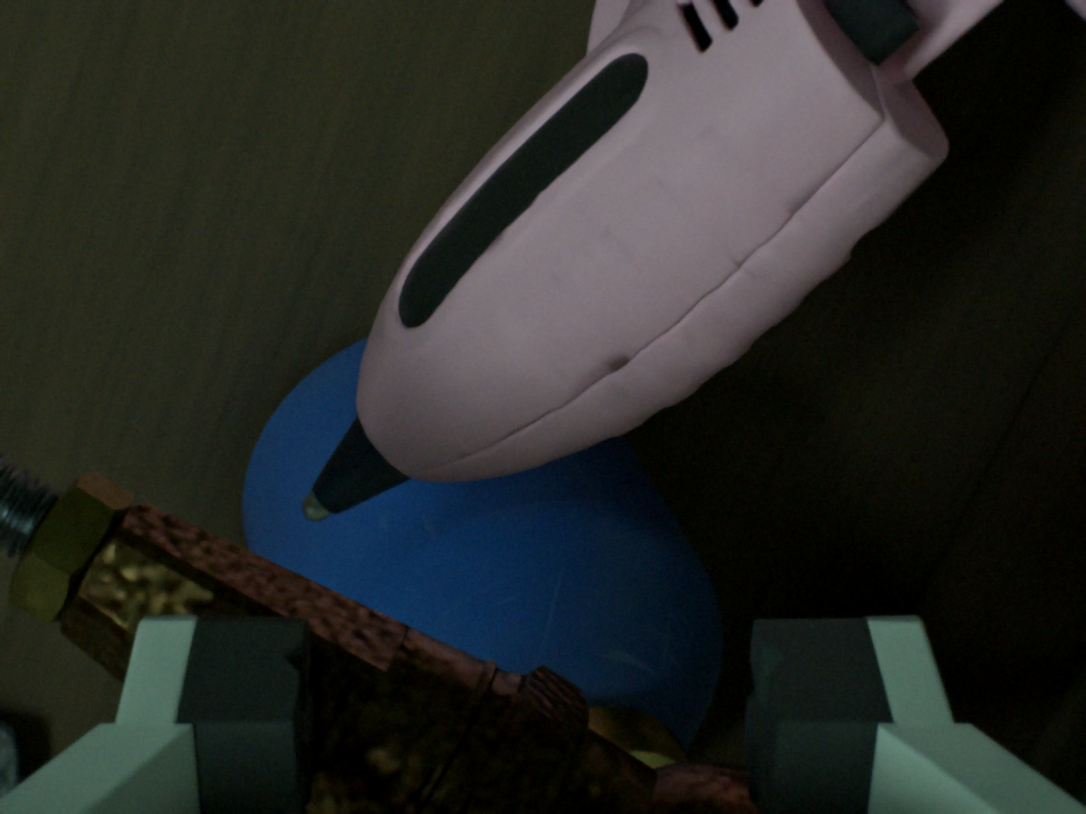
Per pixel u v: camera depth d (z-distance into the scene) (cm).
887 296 45.1
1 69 36.5
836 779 17.6
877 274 44.7
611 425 27.3
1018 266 45.8
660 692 36.4
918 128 26.1
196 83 37.8
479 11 38.7
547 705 19.9
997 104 43.4
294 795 18.0
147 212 38.8
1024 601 46.6
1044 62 43.2
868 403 46.6
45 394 40.1
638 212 25.4
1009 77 43.1
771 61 24.9
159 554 19.8
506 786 19.3
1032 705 45.8
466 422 27.3
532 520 36.2
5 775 43.0
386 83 38.9
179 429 41.5
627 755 20.4
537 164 26.6
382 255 40.8
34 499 20.1
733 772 20.3
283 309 40.8
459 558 35.9
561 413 27.0
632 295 25.7
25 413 40.2
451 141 40.0
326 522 38.3
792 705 17.5
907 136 25.6
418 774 19.3
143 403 40.9
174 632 18.3
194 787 17.5
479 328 26.5
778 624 18.5
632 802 19.8
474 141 40.1
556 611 35.8
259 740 17.3
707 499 46.6
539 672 20.7
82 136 37.6
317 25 37.9
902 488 48.2
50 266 38.8
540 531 36.2
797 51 24.8
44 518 20.1
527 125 27.1
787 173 25.2
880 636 18.4
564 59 39.8
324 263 40.5
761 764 18.8
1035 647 46.0
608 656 35.8
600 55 26.7
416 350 27.2
